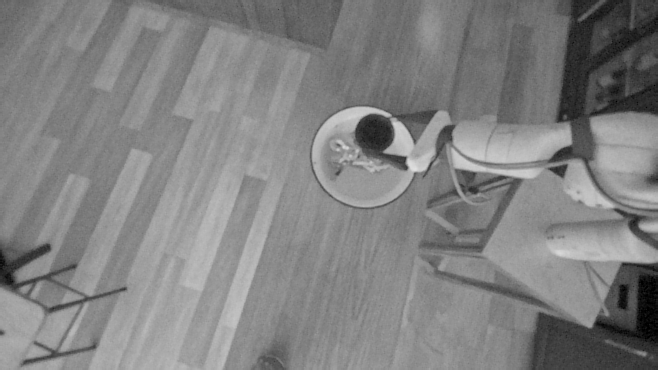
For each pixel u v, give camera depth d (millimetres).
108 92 1911
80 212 1744
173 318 1632
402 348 1626
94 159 1814
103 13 2036
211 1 1753
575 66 1894
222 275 1686
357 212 727
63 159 1810
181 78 1944
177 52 1984
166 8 1988
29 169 1791
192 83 1938
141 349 1595
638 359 1085
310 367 651
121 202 1762
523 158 336
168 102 1905
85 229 1723
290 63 1985
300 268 695
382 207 731
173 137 1855
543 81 1999
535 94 1977
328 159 749
